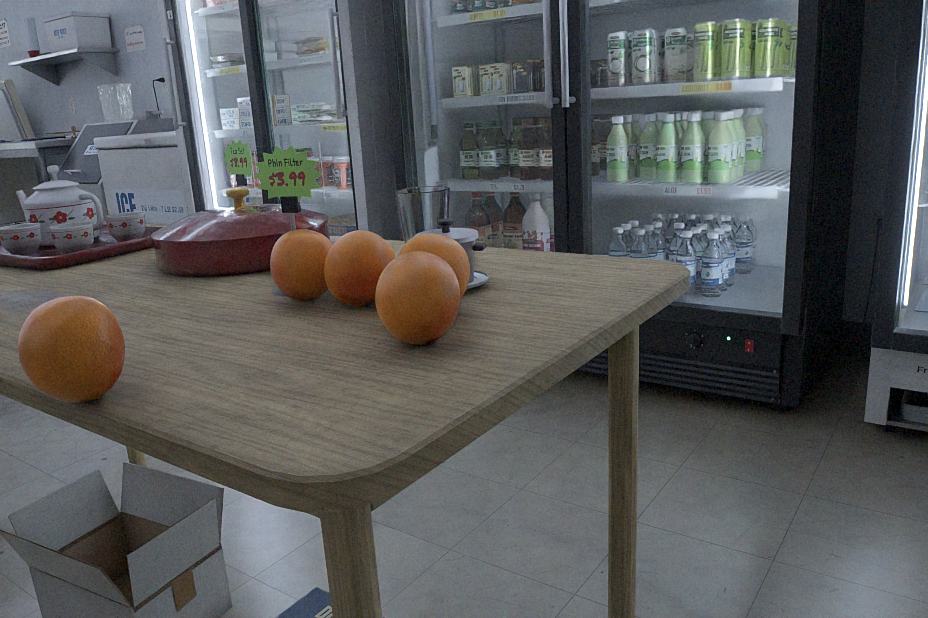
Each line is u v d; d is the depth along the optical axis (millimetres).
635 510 977
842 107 2156
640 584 1468
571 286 841
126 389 604
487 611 1420
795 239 1929
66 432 2379
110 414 556
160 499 1515
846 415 2146
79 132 5101
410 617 1417
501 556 1591
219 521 1437
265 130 3121
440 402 538
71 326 544
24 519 1409
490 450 2081
